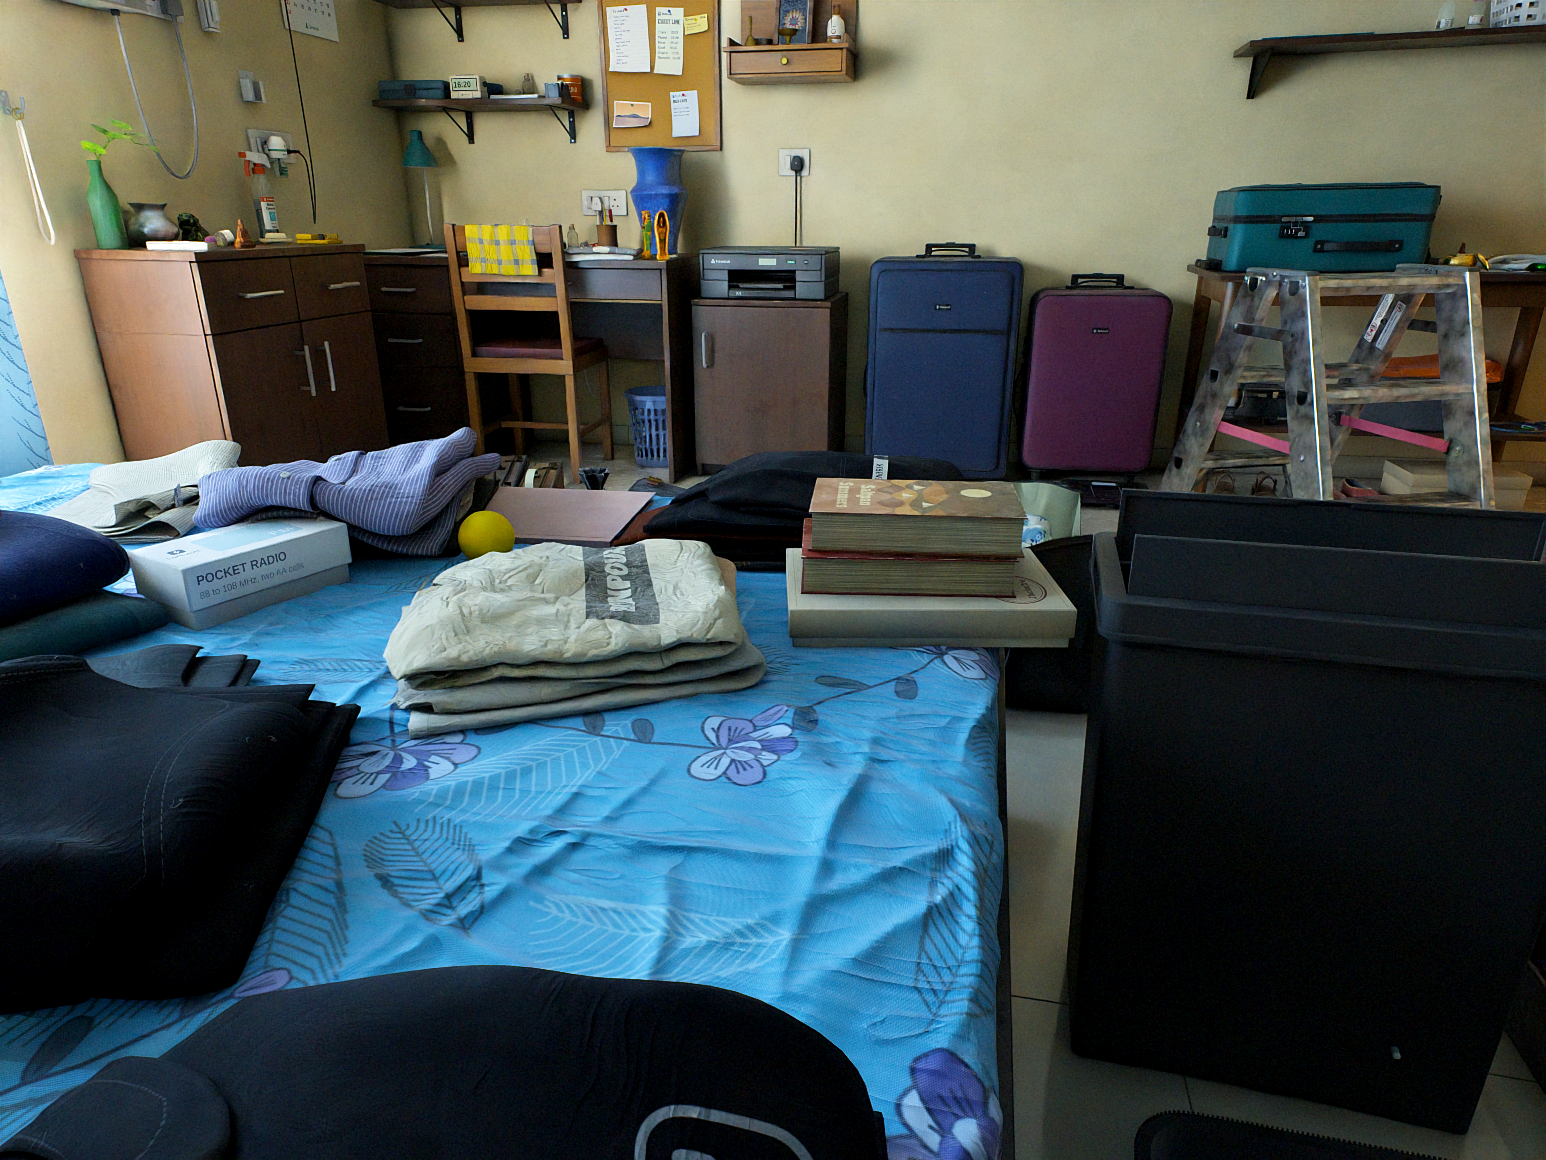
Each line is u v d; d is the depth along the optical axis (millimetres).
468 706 839
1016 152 3463
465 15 3692
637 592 1009
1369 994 1032
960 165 3513
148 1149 364
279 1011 437
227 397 2627
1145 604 935
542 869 656
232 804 628
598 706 857
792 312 3343
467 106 3600
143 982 544
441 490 1227
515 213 3899
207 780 630
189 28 2876
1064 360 3354
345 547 1151
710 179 3703
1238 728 965
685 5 3517
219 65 2989
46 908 516
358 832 700
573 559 1068
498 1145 357
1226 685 953
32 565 986
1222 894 1033
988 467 3486
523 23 3659
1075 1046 1152
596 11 3593
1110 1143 1048
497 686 851
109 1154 367
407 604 1101
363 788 753
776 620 1053
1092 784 1064
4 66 2369
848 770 766
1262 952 1045
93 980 540
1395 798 952
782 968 571
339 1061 393
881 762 783
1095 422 3403
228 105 3031
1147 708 981
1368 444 3546
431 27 3732
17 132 2407
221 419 2639
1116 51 3304
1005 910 769
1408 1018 1031
